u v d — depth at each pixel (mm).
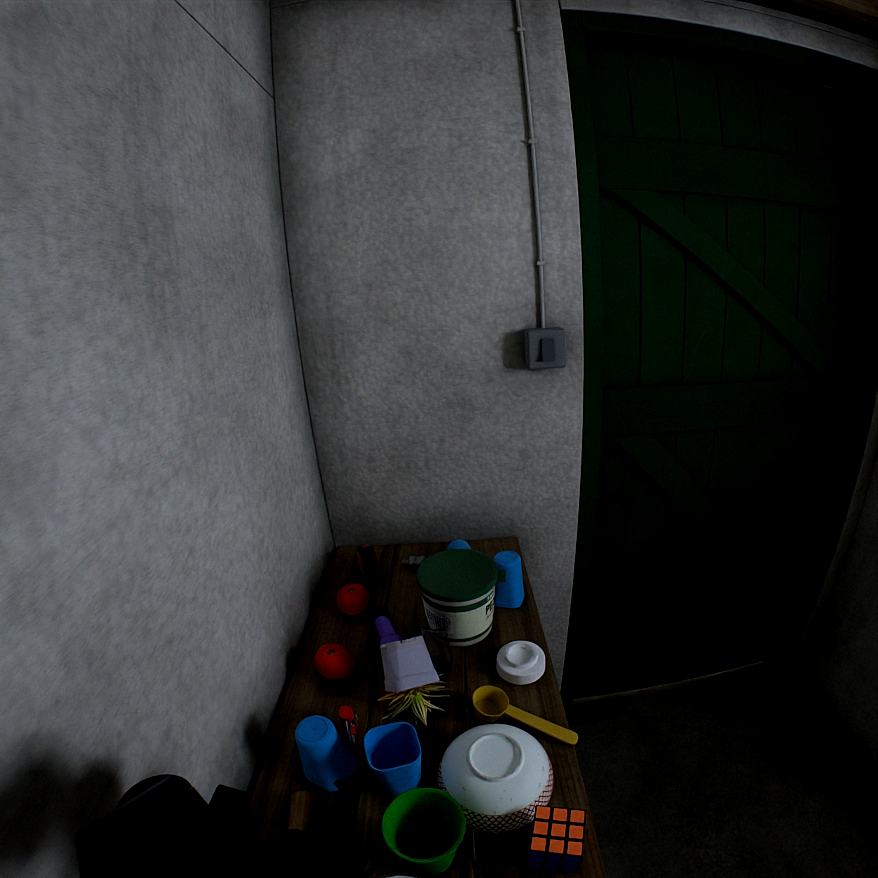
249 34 602
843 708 999
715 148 804
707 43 684
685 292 938
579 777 458
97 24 268
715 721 1179
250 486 640
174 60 404
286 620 711
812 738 1001
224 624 508
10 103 204
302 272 861
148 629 362
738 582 1209
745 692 1255
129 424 375
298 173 796
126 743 291
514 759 445
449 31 699
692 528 1139
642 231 895
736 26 657
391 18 689
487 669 660
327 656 641
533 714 566
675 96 794
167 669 377
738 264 890
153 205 407
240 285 637
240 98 599
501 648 675
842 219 853
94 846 127
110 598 319
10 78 198
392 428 966
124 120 339
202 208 514
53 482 275
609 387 1013
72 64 254
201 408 515
